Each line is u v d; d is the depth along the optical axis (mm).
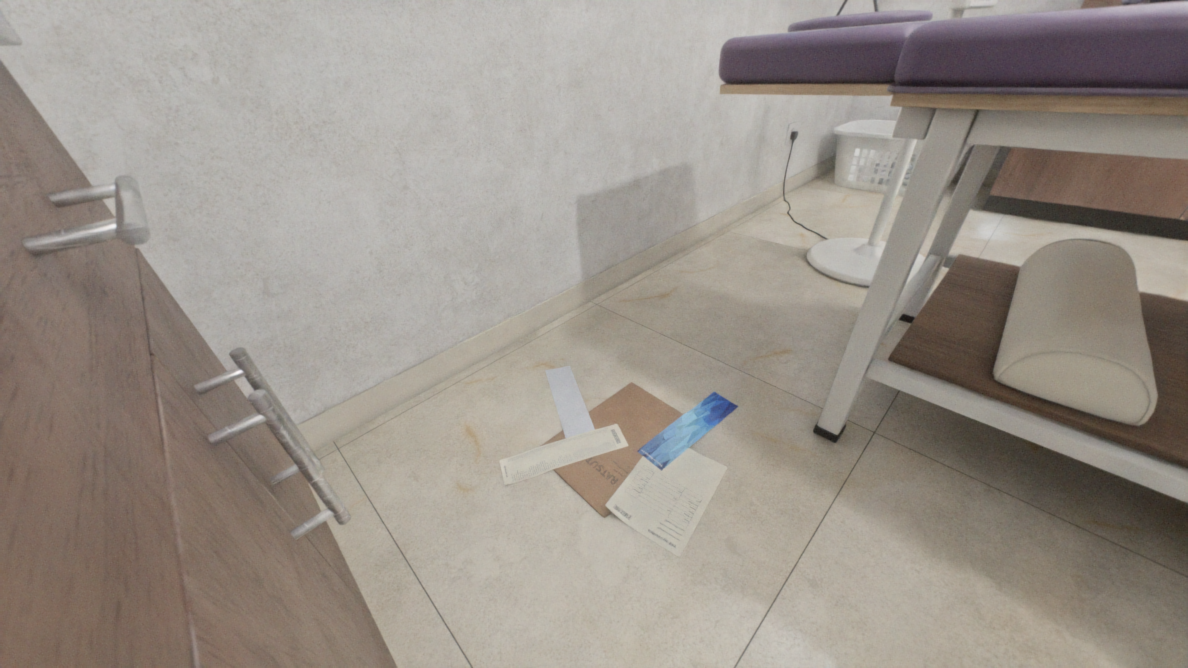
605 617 601
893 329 1131
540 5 874
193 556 176
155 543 154
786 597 609
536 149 1001
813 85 658
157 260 618
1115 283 699
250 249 690
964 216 971
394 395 976
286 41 625
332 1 644
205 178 620
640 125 1216
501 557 682
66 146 522
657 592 625
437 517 748
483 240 994
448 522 739
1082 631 555
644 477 786
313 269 766
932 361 694
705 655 557
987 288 872
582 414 932
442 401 999
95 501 135
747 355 1075
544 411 952
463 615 615
